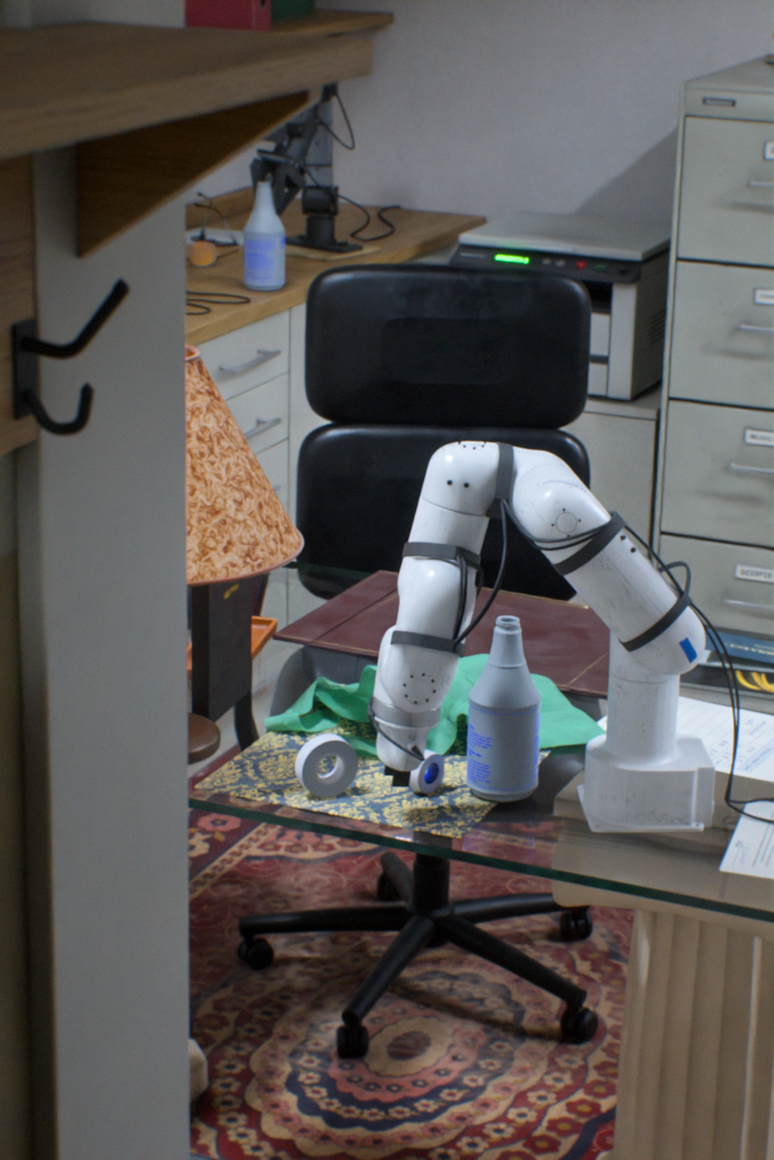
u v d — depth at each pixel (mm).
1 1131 1573
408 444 4072
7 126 1039
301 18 5687
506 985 4063
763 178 5048
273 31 5404
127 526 1567
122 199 1437
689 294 5180
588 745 2856
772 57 5422
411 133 6007
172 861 1697
